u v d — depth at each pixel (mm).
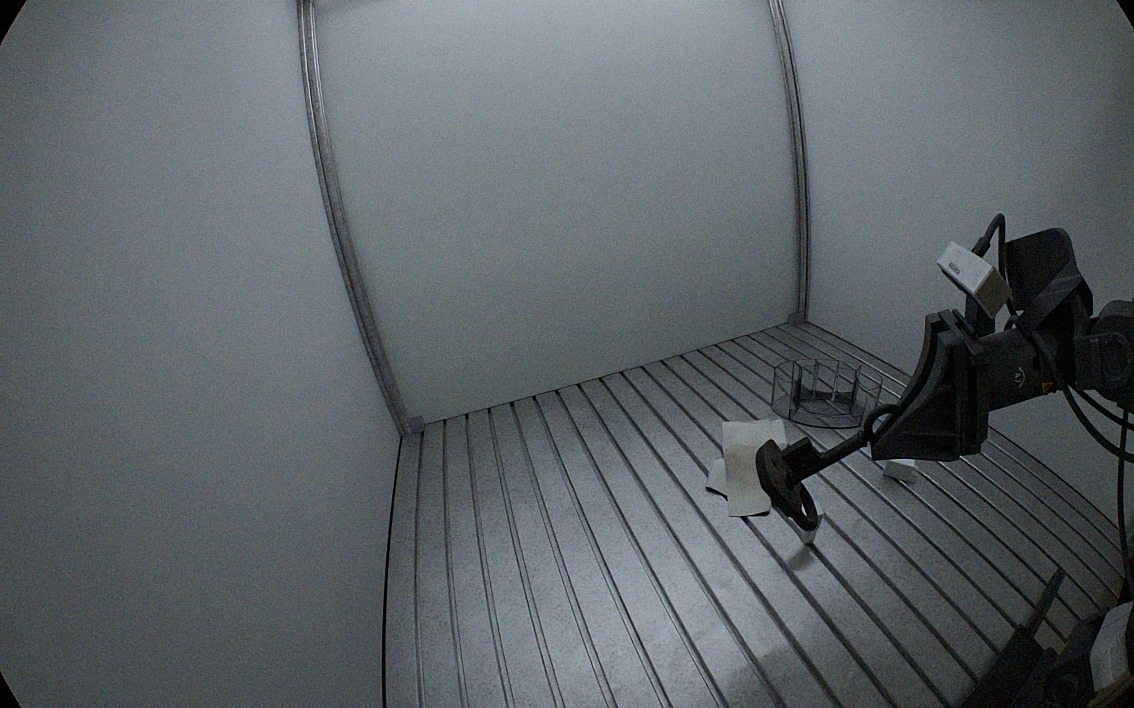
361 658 348
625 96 739
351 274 712
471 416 909
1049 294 136
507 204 772
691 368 944
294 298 477
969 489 419
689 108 779
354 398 642
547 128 731
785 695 289
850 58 591
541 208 793
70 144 79
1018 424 433
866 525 452
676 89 755
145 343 181
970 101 368
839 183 792
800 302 1036
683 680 341
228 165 312
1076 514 243
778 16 691
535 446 777
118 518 118
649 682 347
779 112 827
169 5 132
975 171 425
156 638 106
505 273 826
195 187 251
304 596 302
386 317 791
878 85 560
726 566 468
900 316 725
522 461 742
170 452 189
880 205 694
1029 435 405
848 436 624
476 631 435
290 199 491
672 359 998
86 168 102
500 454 770
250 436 309
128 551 116
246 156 353
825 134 772
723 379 877
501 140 719
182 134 217
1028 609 201
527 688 359
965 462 472
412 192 713
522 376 924
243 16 281
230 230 321
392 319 796
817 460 298
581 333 921
